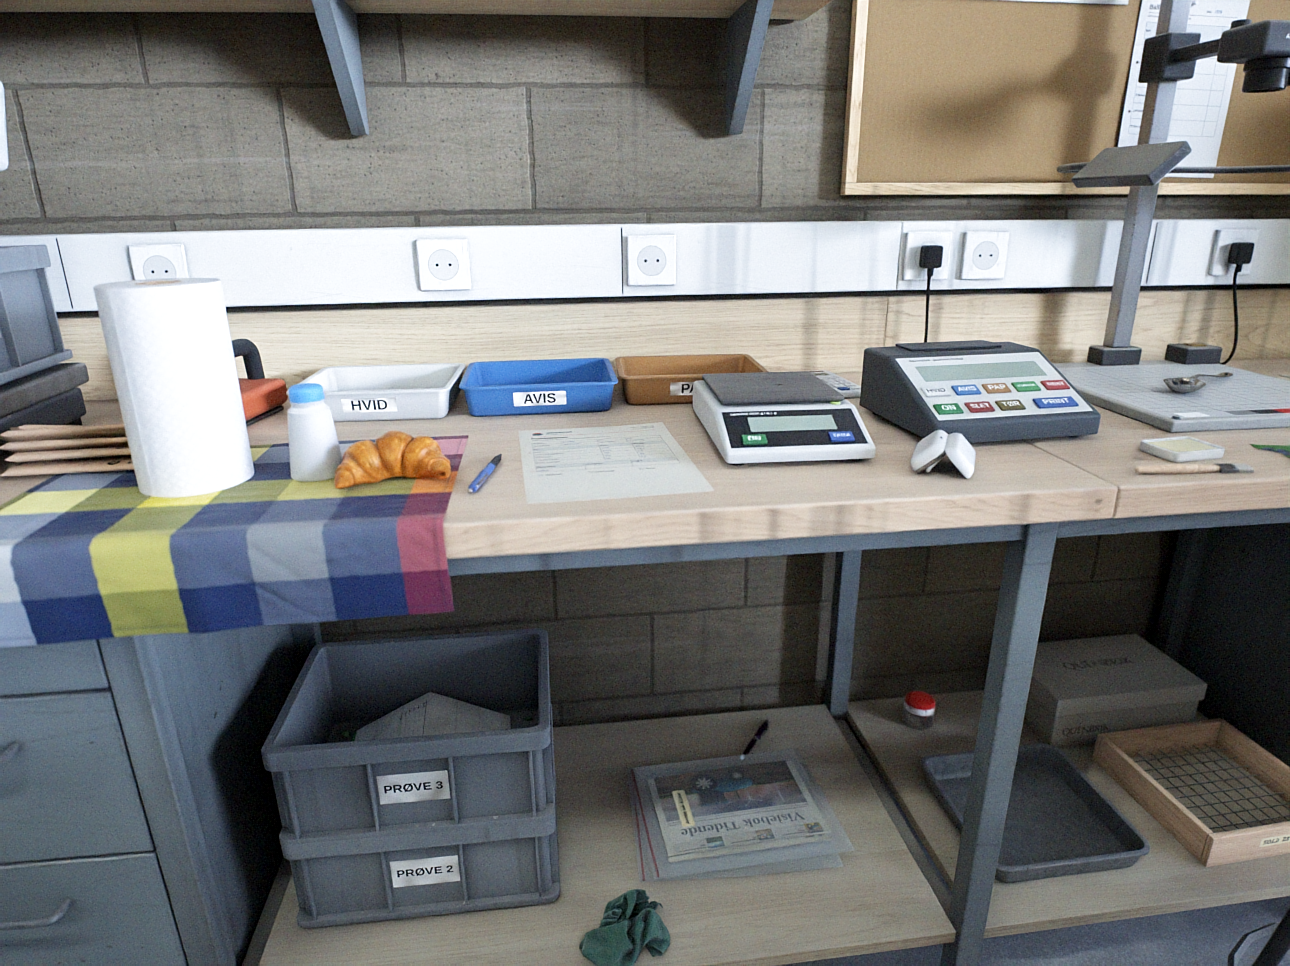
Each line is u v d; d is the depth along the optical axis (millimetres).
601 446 1067
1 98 1092
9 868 938
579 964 1145
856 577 1611
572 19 1293
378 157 1324
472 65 1297
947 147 1405
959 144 1406
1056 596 1786
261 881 1280
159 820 942
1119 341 1462
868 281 1434
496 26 1283
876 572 1706
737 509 849
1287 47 1081
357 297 1333
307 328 1370
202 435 885
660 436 1110
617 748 1605
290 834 1150
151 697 891
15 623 781
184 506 865
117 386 865
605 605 1650
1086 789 1428
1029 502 891
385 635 1610
